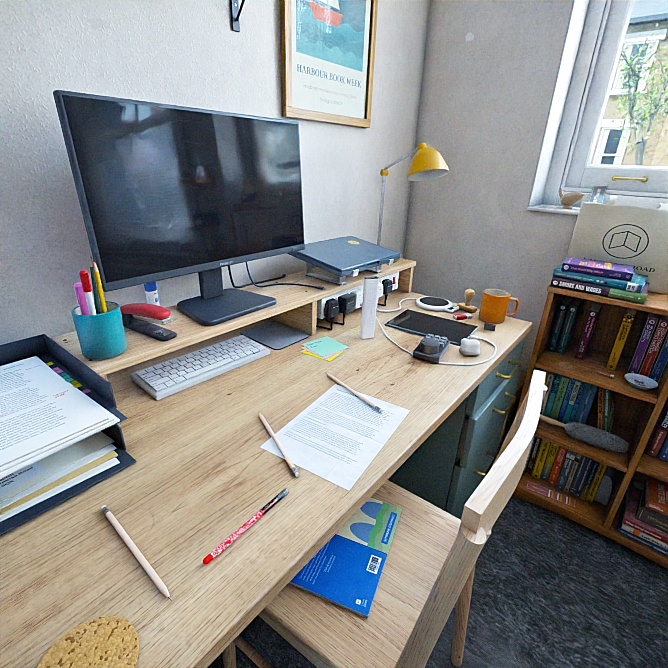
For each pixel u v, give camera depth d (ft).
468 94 4.878
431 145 5.348
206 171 2.682
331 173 4.348
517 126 4.646
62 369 2.374
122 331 2.336
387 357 3.317
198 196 2.675
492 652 3.479
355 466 2.125
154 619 1.399
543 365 4.333
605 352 4.661
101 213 2.232
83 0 2.306
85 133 2.092
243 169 2.911
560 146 4.937
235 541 1.691
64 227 2.550
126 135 2.248
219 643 1.358
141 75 2.647
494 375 3.580
